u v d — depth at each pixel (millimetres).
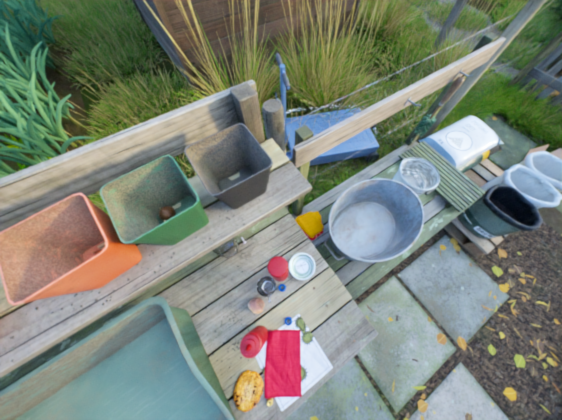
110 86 2261
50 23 2459
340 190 1240
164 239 358
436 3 3125
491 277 1523
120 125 2086
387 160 1339
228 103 434
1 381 576
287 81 1197
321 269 713
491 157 1992
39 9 2511
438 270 1536
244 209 443
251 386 570
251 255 730
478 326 1386
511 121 2148
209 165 426
